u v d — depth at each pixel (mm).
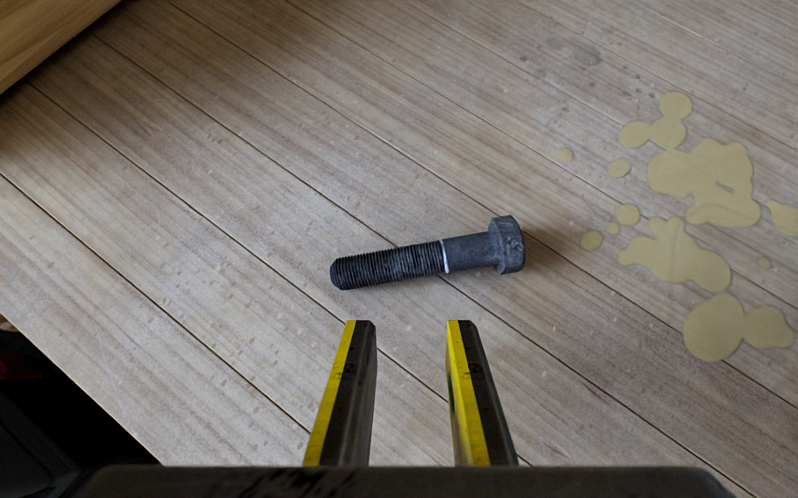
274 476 57
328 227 193
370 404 105
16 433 611
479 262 172
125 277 183
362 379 95
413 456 162
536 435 165
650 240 195
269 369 171
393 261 171
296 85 221
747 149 214
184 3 238
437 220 196
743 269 192
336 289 183
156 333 175
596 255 192
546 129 215
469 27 237
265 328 177
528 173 206
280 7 239
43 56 212
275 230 192
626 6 246
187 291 181
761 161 212
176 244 189
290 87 220
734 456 165
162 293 181
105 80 218
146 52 225
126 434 785
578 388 172
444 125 214
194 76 220
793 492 161
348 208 197
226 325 177
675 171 208
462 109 218
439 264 171
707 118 220
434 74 225
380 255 173
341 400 86
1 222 190
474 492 55
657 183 205
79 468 635
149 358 171
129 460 749
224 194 198
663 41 238
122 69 221
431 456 162
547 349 177
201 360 172
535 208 199
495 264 176
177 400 166
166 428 163
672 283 189
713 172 208
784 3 250
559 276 188
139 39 228
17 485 535
